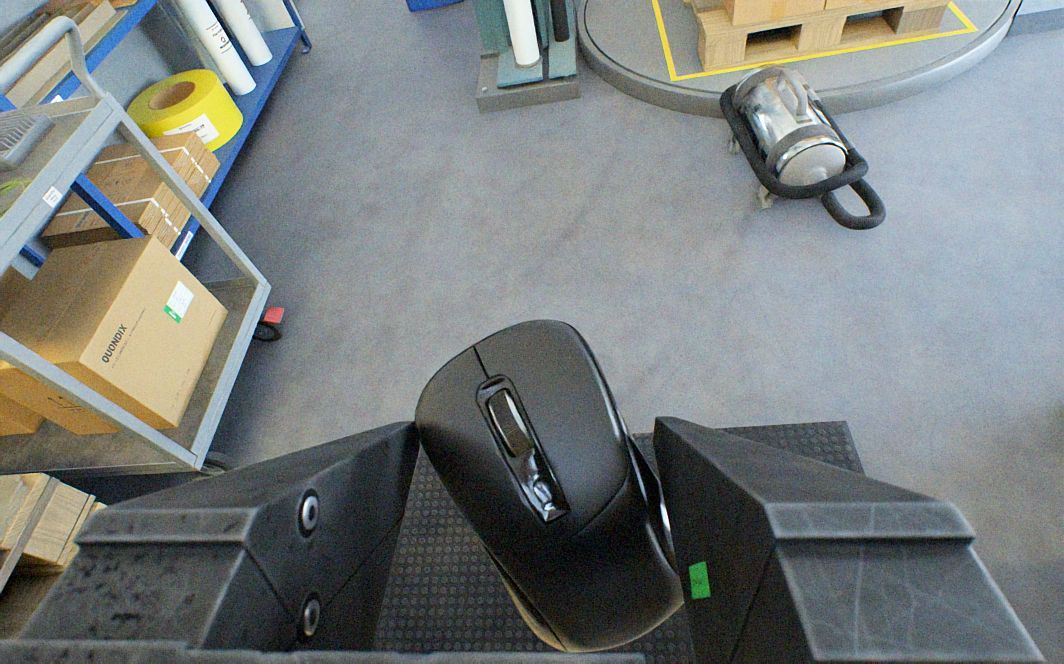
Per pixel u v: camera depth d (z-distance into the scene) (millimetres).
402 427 158
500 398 160
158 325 1409
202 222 1494
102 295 1313
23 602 1159
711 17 2077
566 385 158
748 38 2206
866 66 1961
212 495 90
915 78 1891
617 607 151
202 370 1541
